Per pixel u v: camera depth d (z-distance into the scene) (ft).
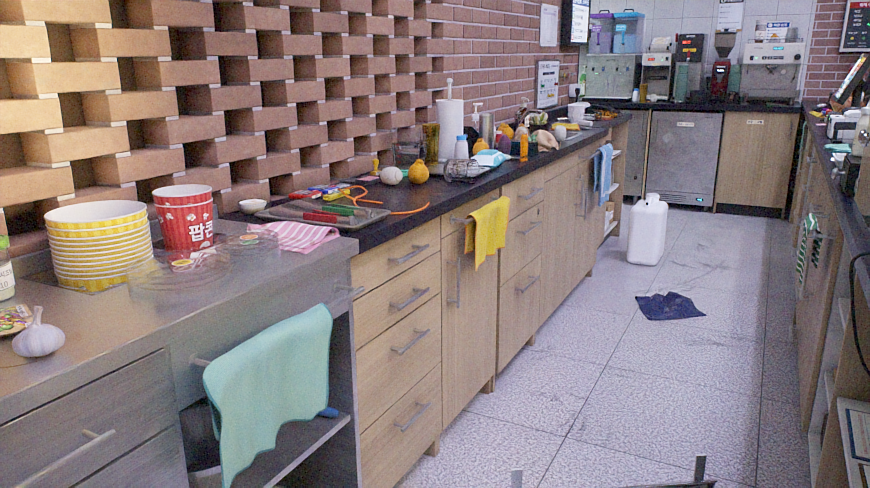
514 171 7.732
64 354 3.025
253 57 5.742
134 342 3.199
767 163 16.695
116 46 4.540
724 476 6.748
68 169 4.342
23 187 4.092
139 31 4.687
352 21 7.287
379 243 5.165
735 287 12.151
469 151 9.001
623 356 9.435
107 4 4.443
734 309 11.115
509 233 8.043
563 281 10.671
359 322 5.232
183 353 3.583
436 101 8.298
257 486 4.424
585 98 18.576
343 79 7.011
